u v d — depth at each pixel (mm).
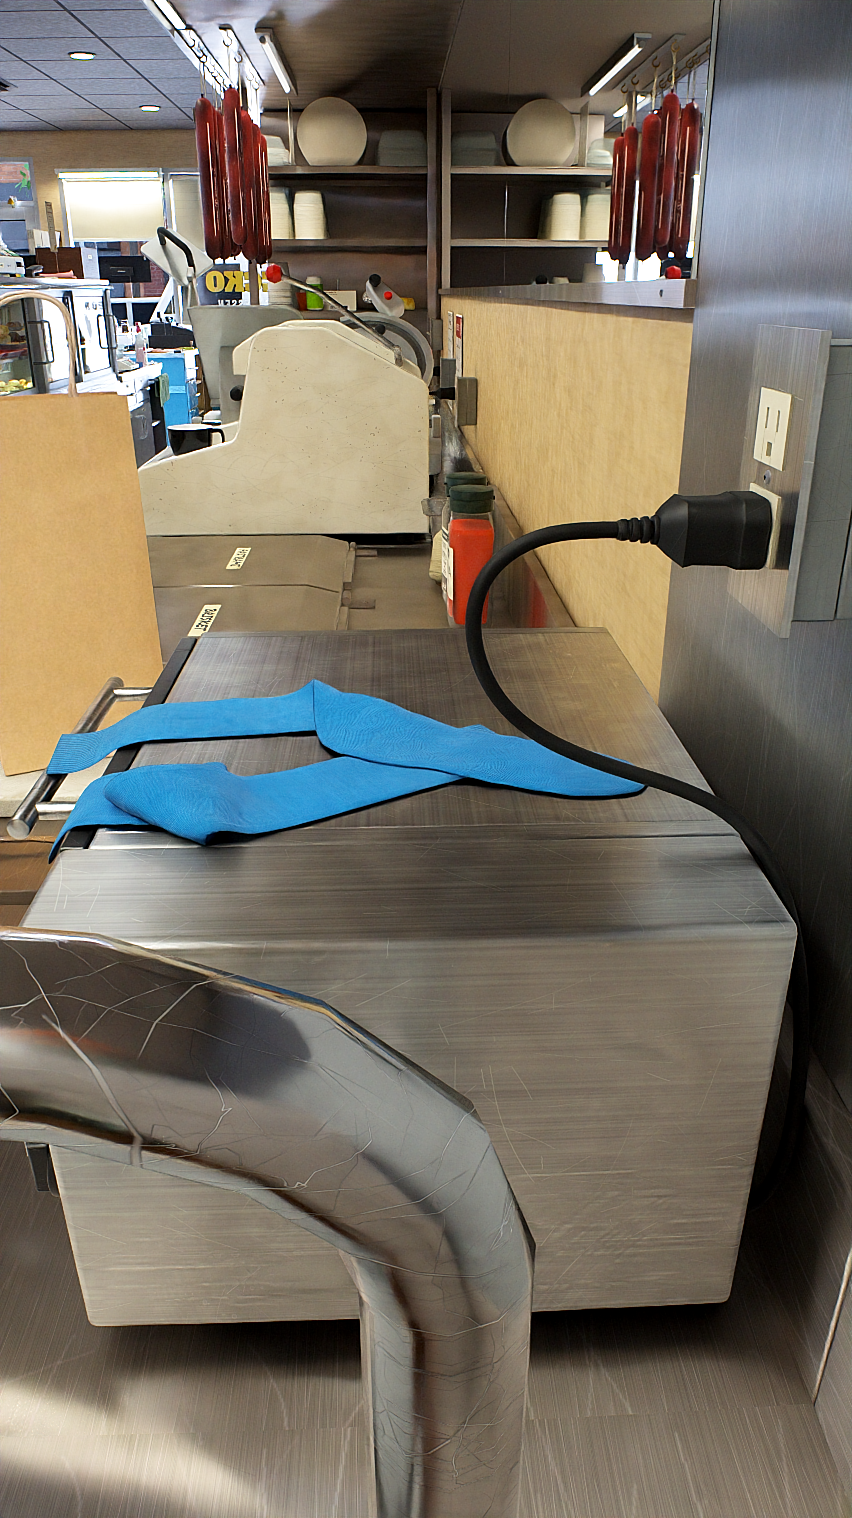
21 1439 443
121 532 982
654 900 413
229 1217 447
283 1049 150
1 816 974
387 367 1881
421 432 1932
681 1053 419
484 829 467
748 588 444
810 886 502
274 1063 148
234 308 2392
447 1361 167
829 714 477
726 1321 497
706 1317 499
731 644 614
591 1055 418
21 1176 579
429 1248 157
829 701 477
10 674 977
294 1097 148
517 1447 189
